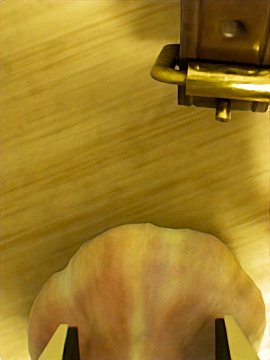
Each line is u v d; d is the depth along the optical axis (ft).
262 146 0.620
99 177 0.620
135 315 0.489
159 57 0.474
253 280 0.621
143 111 0.619
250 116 0.619
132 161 0.620
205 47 0.421
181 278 0.506
